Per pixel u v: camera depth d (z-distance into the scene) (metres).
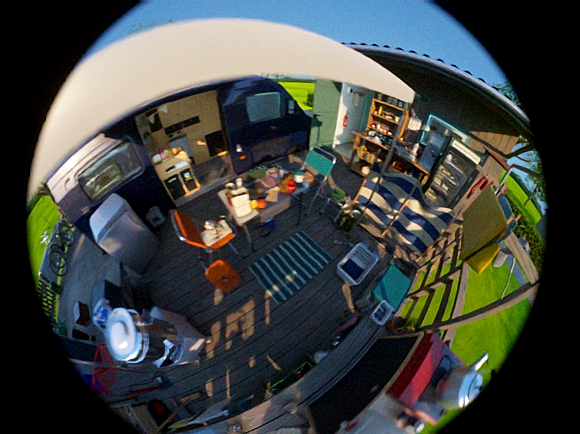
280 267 1.837
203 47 0.119
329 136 3.593
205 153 3.481
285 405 0.430
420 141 2.071
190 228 1.309
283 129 3.127
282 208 1.604
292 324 1.399
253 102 2.380
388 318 0.734
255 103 2.417
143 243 1.589
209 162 3.563
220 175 3.122
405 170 2.470
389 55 0.989
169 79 0.126
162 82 0.123
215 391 0.829
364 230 2.209
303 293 1.629
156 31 0.057
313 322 1.410
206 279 1.687
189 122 2.702
